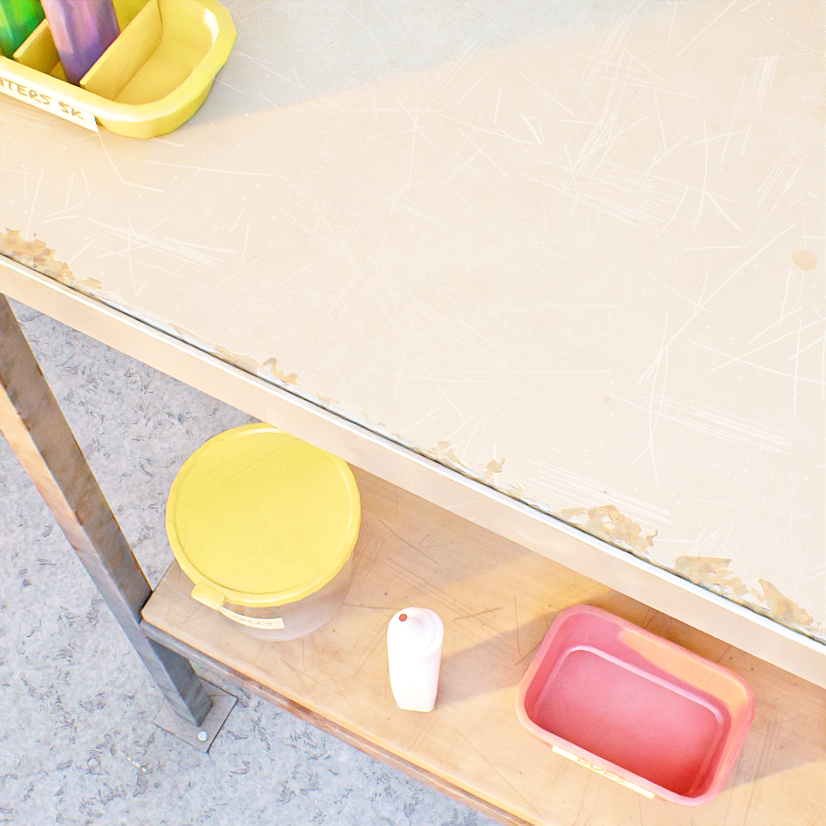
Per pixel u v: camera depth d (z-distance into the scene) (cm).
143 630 99.1
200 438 139.2
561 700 93.3
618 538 39.0
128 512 135.3
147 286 43.2
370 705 93.6
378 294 43.0
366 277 43.3
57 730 124.6
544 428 40.7
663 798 85.6
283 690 94.4
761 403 41.1
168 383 142.3
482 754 91.9
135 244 44.0
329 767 123.0
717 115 46.5
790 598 38.1
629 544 39.0
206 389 43.7
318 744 124.1
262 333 42.4
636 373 41.6
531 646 95.6
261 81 47.3
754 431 40.6
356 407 41.1
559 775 91.2
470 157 45.6
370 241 44.0
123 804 121.3
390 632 82.7
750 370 41.6
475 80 47.3
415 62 47.7
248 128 46.3
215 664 96.9
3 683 126.7
